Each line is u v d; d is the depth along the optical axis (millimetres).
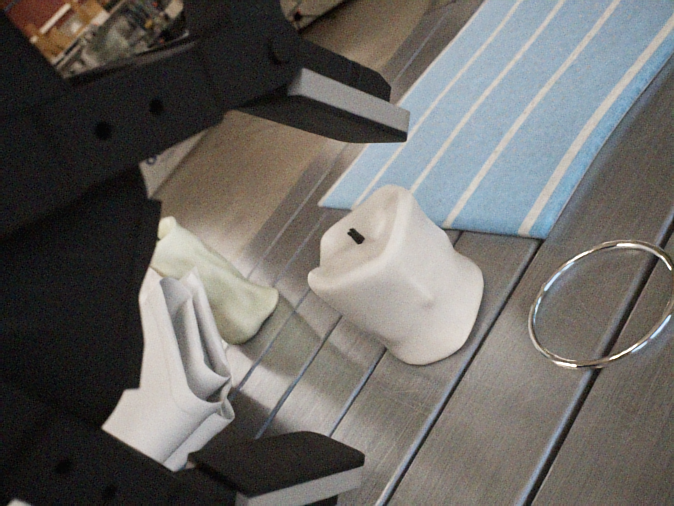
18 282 83
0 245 81
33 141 74
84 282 89
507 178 383
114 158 84
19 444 78
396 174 508
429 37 708
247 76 105
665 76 346
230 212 3669
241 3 108
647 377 233
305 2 5824
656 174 300
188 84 91
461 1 712
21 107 81
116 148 84
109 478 89
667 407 219
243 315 500
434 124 523
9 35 79
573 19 467
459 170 436
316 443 149
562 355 268
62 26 13837
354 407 350
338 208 559
